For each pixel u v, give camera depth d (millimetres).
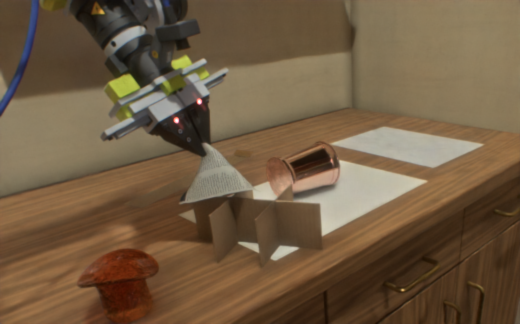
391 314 793
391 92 1402
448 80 1255
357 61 1450
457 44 1199
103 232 716
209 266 608
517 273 1206
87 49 928
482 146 1037
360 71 1456
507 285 1179
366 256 648
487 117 1215
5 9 817
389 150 1039
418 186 834
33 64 871
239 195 653
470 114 1246
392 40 1332
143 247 664
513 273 1183
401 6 1272
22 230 735
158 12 566
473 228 923
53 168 950
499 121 1196
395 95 1395
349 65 1466
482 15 1128
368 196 799
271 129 1262
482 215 935
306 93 1374
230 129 1224
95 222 751
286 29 1254
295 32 1278
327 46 1376
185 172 961
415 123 1254
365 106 1494
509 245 1100
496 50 1135
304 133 1208
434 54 1256
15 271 618
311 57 1346
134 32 537
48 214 790
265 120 1297
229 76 1174
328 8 1335
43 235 715
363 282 699
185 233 700
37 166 928
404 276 783
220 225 608
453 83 1248
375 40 1373
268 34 1218
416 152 1017
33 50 865
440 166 927
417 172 901
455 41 1200
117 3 531
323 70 1394
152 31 591
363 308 721
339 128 1240
